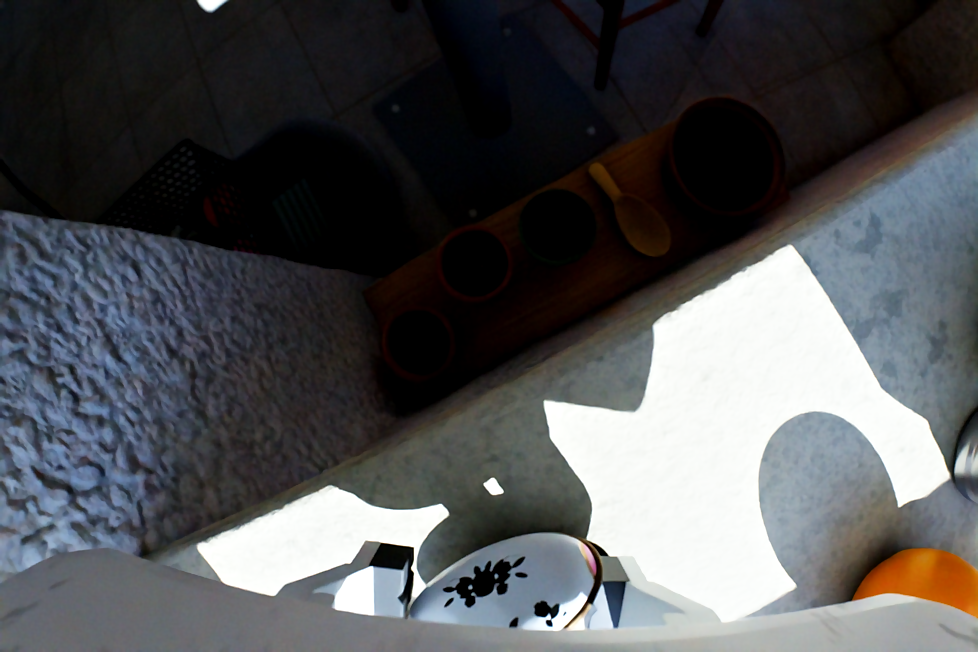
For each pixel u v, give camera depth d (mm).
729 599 126
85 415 178
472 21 567
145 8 1166
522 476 133
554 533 112
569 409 131
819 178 738
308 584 90
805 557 123
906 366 117
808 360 121
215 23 1128
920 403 116
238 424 291
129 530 172
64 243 203
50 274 188
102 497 167
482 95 804
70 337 188
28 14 1268
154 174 1166
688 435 127
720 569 127
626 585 101
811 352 121
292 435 345
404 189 1070
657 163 570
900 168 116
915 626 55
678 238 571
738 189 534
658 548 129
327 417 412
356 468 142
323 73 1087
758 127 482
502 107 891
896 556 107
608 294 585
